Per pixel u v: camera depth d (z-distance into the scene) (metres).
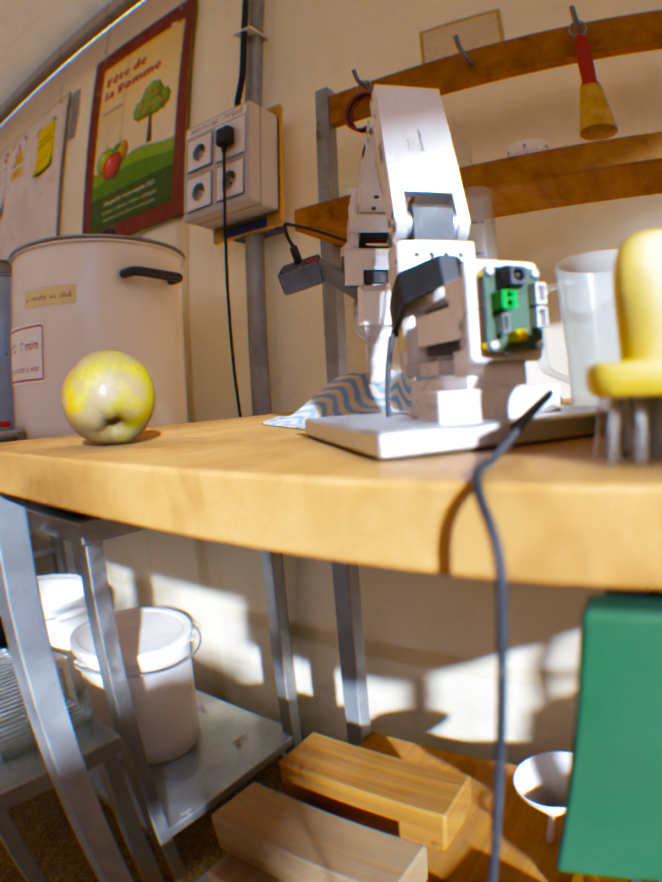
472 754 0.963
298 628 1.171
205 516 0.225
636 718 0.136
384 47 1.002
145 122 1.360
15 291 0.786
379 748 0.853
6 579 0.389
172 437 0.420
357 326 0.558
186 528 0.232
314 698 1.162
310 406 0.551
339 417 0.356
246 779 0.869
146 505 0.247
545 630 0.888
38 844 0.680
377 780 0.600
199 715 1.071
